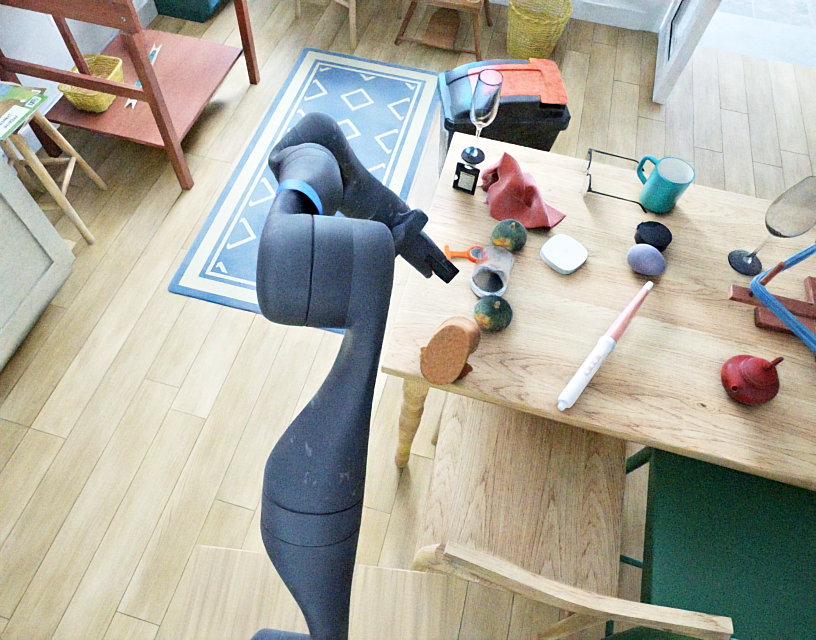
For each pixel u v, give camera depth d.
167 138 1.999
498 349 1.065
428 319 1.094
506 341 1.075
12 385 1.768
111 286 1.974
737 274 1.183
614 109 2.588
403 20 2.690
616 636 1.221
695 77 2.740
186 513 1.589
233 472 1.654
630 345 1.082
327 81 2.602
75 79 1.891
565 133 2.489
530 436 1.275
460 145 1.354
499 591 1.518
